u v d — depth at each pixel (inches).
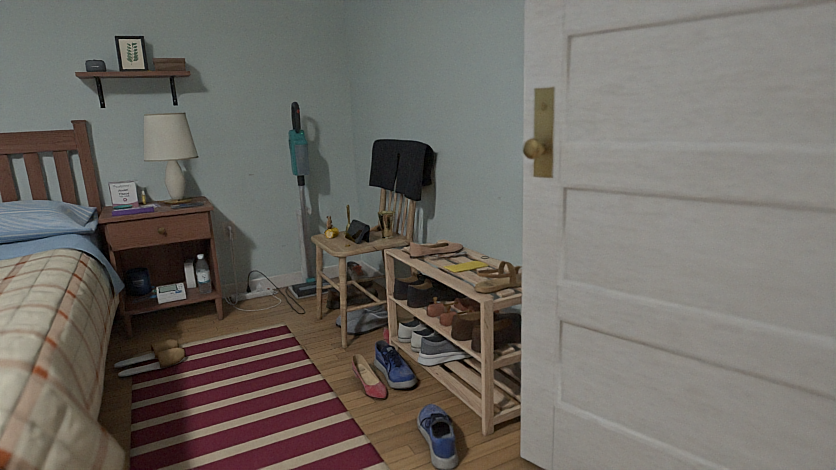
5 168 98.56
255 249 124.57
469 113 82.98
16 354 42.09
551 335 55.88
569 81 49.09
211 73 112.80
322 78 123.74
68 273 66.82
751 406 43.33
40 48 98.76
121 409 77.60
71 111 102.88
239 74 115.36
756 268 41.06
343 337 94.03
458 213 90.49
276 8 116.12
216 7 110.74
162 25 106.95
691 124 42.36
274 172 123.01
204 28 110.50
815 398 39.94
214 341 99.29
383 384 79.54
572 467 57.38
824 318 38.52
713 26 39.90
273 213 124.81
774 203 39.08
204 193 116.95
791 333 39.99
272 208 124.47
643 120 45.00
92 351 57.99
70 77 101.73
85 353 54.76
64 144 101.76
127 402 79.46
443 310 79.80
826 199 36.73
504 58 73.25
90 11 101.10
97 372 58.00
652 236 46.43
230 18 112.36
